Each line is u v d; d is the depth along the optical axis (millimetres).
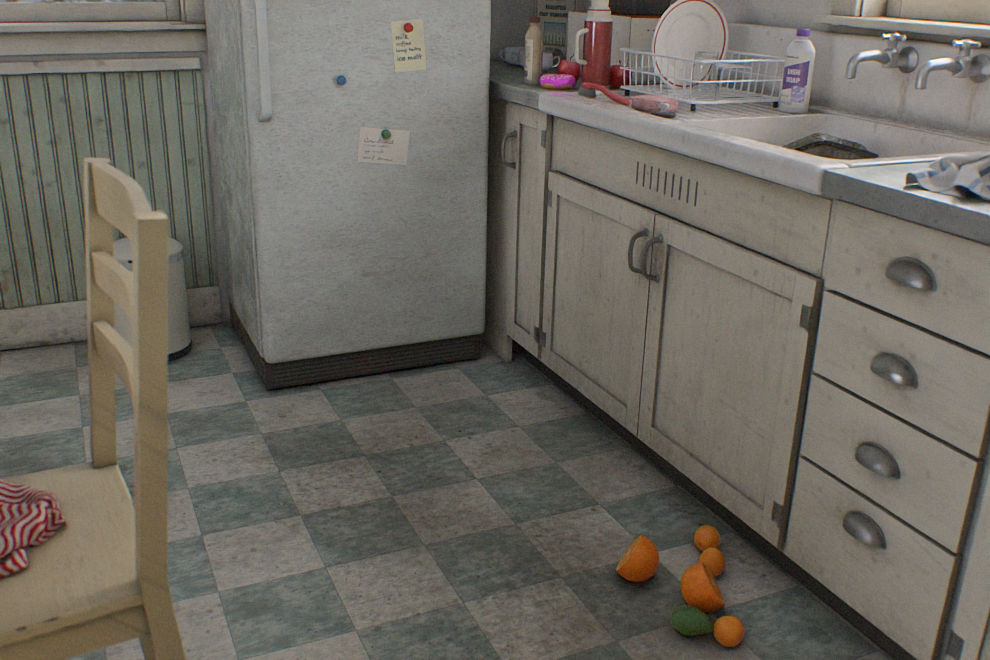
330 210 2742
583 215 2532
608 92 2477
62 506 1418
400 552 2119
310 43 2563
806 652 1829
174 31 3057
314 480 2409
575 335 2661
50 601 1207
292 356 2843
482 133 2860
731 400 2044
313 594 1970
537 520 2255
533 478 2442
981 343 1438
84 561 1290
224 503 2295
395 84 2699
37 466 2441
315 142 2659
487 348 3275
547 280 2758
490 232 3142
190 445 2569
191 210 3273
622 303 2407
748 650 1832
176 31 3060
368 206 2787
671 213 2178
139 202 1156
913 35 2179
